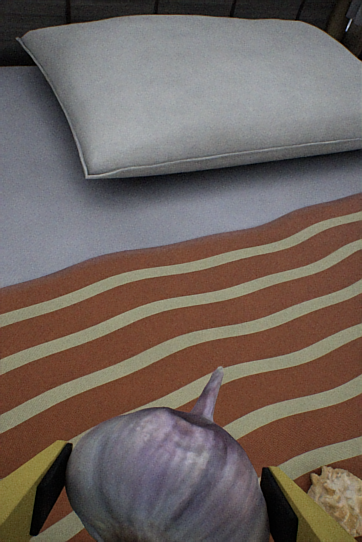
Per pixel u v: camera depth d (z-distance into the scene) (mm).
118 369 411
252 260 535
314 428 400
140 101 541
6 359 401
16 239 505
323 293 516
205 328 457
